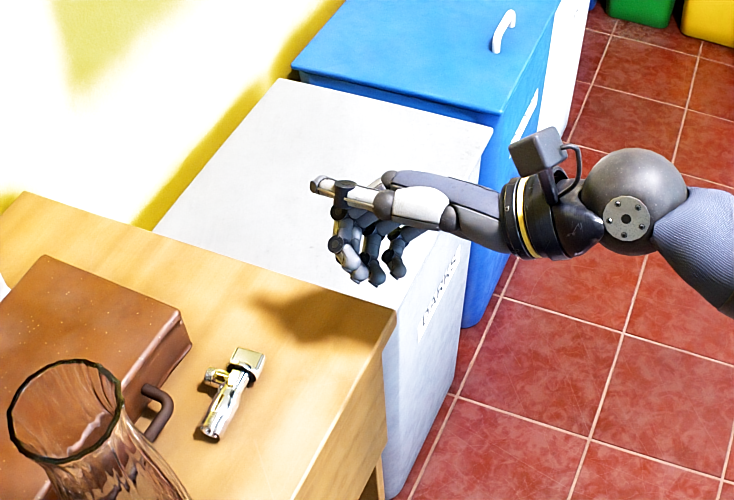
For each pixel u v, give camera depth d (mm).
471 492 1423
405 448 1332
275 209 1082
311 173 1123
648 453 1449
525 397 1543
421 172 618
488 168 1307
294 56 1377
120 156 1021
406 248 1027
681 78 2158
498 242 588
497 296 1705
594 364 1582
